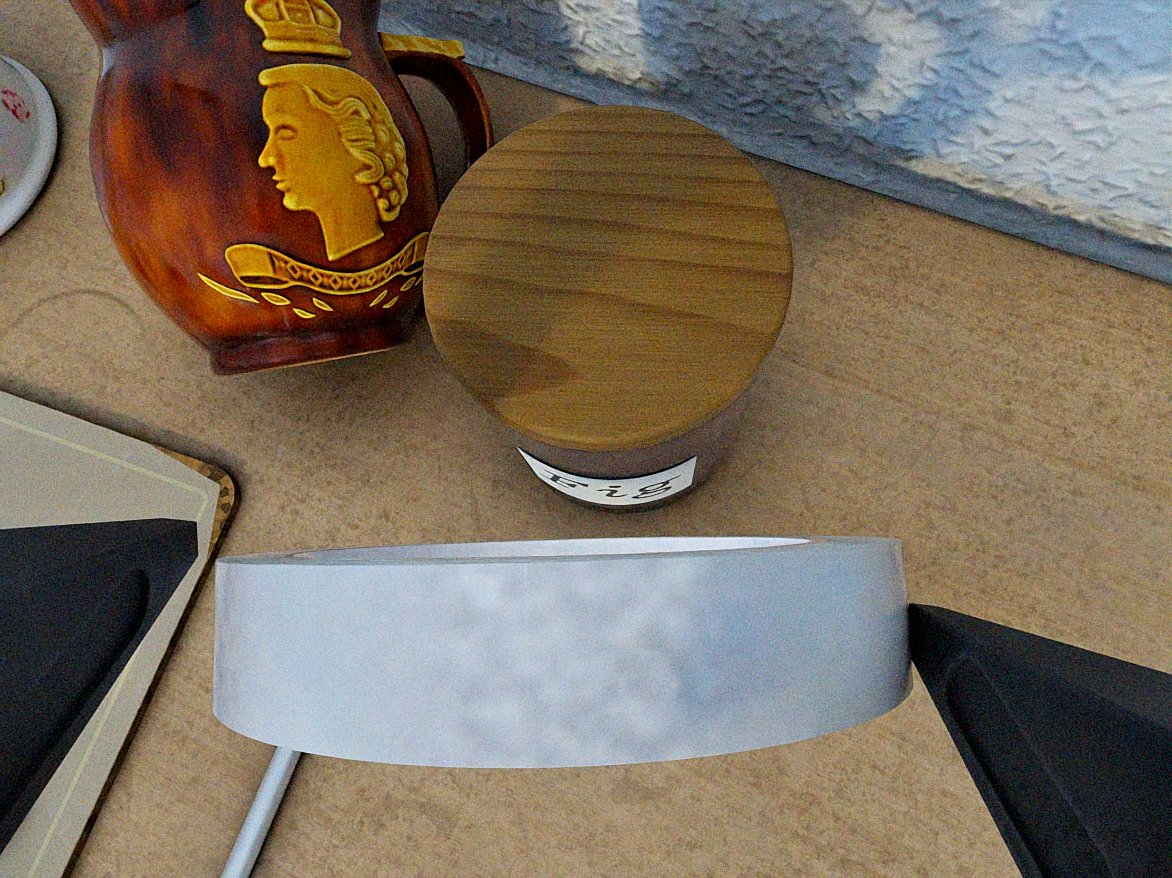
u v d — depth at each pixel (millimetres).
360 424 267
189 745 244
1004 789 81
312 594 77
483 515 254
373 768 237
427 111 298
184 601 253
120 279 293
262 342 212
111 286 293
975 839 215
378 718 72
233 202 189
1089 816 68
